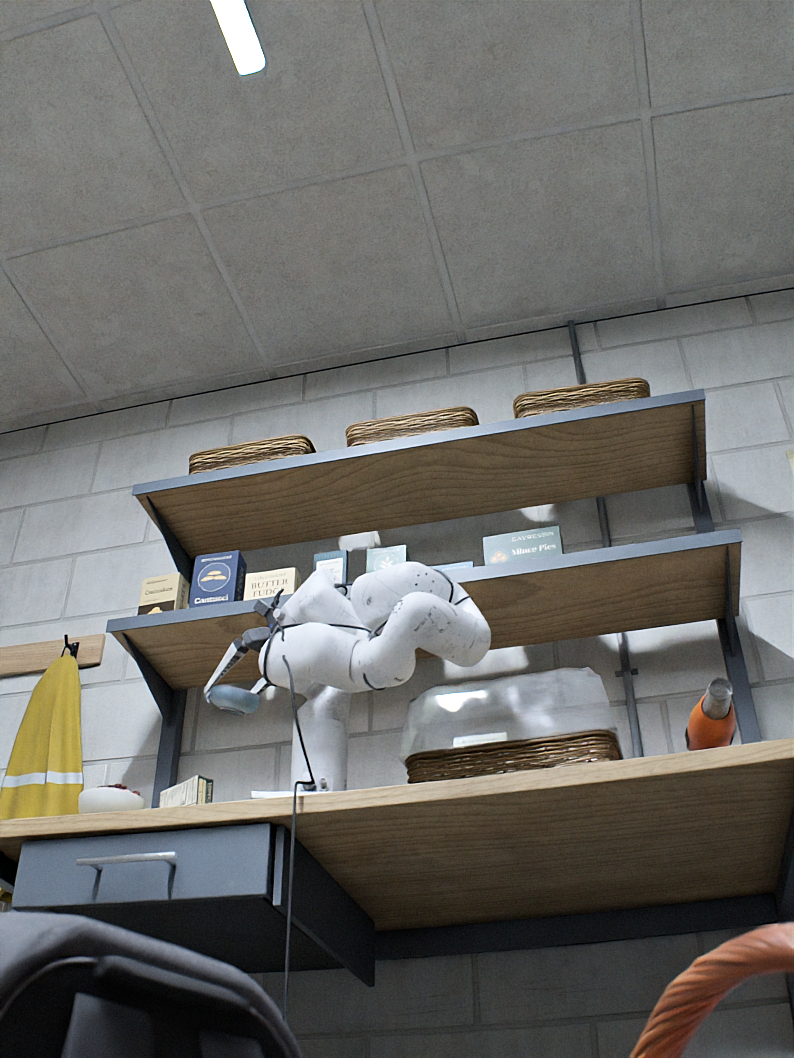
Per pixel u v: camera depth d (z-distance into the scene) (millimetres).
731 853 1741
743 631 2345
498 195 2707
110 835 1644
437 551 2690
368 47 2368
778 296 2946
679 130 2545
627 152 2599
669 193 2698
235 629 2334
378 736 2410
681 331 2951
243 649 1988
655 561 2138
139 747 2547
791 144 2568
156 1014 605
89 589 2902
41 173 2622
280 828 1596
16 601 2942
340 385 3151
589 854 1724
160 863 1581
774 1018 1844
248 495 2588
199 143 2568
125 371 3202
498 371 3027
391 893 1875
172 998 611
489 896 1896
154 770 2496
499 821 1596
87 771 2539
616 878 1828
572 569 2158
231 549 2768
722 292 2968
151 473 3121
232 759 2465
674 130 2545
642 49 2374
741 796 1539
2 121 2493
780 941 438
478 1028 1969
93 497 3121
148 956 623
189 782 1748
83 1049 534
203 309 3009
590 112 2508
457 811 1561
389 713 2440
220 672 2002
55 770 2477
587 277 2927
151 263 2870
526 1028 1947
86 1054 534
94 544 3001
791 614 2340
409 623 1584
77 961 571
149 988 596
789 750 1440
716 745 1756
